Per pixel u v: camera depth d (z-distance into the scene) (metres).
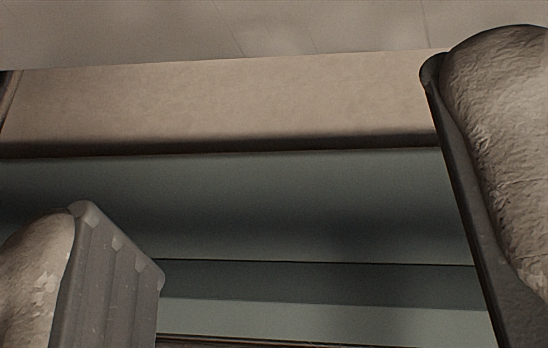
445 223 0.385
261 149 0.469
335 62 0.483
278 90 0.486
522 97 0.070
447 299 0.366
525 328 0.058
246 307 0.397
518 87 0.071
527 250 0.061
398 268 0.381
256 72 0.499
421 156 0.407
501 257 0.063
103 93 0.532
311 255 0.400
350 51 0.298
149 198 0.449
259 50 0.306
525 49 0.073
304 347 0.280
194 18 0.296
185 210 0.437
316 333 0.379
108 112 0.522
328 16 0.283
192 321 0.403
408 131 0.443
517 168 0.066
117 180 0.463
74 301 0.083
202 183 0.442
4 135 0.542
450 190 0.393
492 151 0.068
